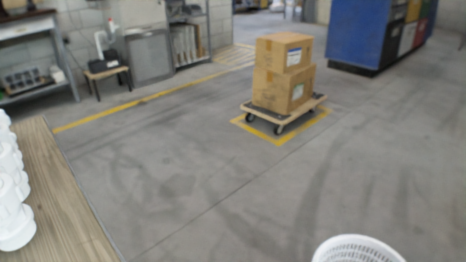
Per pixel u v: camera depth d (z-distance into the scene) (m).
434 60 3.186
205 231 1.192
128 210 1.321
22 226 0.232
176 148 1.776
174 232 1.199
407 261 0.979
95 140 1.917
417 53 3.464
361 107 2.146
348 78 2.716
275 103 1.818
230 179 1.484
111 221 1.263
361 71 2.740
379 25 2.430
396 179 1.395
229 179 1.484
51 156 0.369
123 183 1.499
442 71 2.829
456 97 2.231
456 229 1.068
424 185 1.334
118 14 2.406
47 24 2.131
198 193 1.402
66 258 0.227
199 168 1.581
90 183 1.510
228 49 3.956
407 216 1.173
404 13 2.603
